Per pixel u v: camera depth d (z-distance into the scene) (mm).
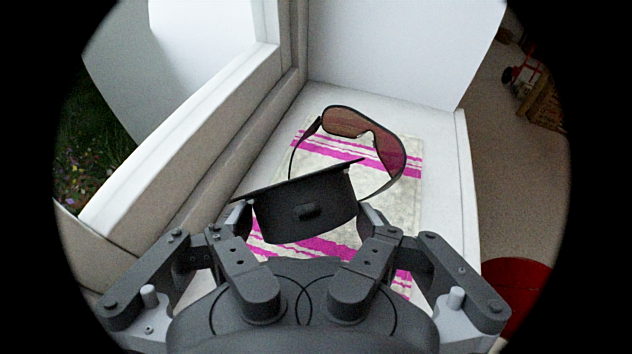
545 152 1610
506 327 592
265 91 338
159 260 85
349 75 437
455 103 405
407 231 269
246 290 64
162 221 207
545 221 1232
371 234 124
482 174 1451
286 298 72
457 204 297
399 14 326
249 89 294
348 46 394
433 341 57
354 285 67
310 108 412
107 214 161
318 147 348
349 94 442
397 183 311
